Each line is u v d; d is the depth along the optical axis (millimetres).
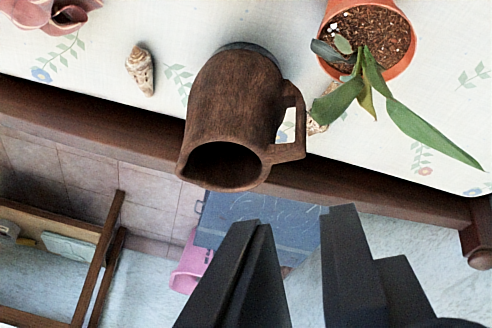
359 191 729
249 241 66
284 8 469
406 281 55
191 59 554
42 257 2058
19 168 1871
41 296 1937
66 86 633
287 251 1468
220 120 426
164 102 631
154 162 670
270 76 477
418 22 455
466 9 428
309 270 1900
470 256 738
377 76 360
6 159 1820
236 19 492
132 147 657
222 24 501
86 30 529
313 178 719
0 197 2173
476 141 603
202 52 542
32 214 1706
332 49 377
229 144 539
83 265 2102
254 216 1286
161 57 556
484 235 736
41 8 428
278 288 74
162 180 1770
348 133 634
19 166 1855
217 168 506
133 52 522
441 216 751
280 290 76
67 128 644
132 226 2202
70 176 1858
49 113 652
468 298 800
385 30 381
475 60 482
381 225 1311
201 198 1849
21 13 438
